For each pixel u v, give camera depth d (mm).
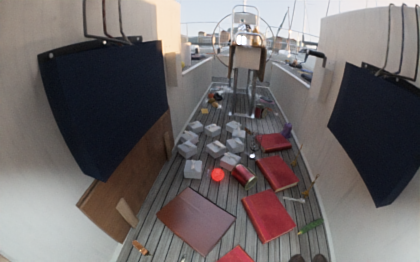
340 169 555
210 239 518
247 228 579
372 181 271
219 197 720
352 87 393
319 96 733
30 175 179
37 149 203
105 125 322
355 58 427
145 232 551
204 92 2008
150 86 496
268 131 1222
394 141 198
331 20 536
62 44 216
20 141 155
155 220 605
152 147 723
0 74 76
